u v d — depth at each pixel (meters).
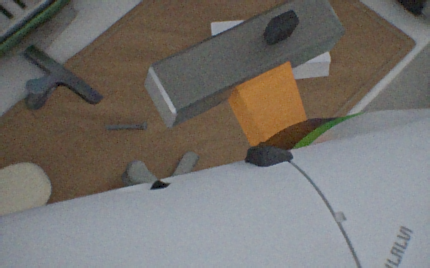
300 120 0.408
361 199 0.232
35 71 0.812
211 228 0.222
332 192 0.234
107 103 0.798
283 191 0.234
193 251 0.216
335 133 0.337
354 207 0.230
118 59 0.820
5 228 0.228
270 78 0.402
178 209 0.228
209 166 0.773
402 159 0.246
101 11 0.845
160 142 0.782
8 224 0.230
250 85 0.399
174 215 0.226
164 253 0.215
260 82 0.400
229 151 0.780
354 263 0.219
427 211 0.231
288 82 0.405
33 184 0.735
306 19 0.408
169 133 0.786
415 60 0.851
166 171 0.769
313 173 0.241
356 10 0.854
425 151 0.249
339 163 0.245
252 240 0.220
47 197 0.739
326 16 0.410
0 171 0.740
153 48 0.826
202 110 0.407
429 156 0.247
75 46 0.826
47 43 0.826
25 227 0.226
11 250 0.219
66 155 0.771
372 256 0.221
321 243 0.221
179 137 0.784
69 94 0.801
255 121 0.401
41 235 0.221
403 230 0.227
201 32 0.836
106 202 0.234
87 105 0.796
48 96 0.797
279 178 0.239
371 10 0.854
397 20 0.851
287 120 0.406
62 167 0.767
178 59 0.392
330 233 0.223
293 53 0.402
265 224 0.224
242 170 0.247
